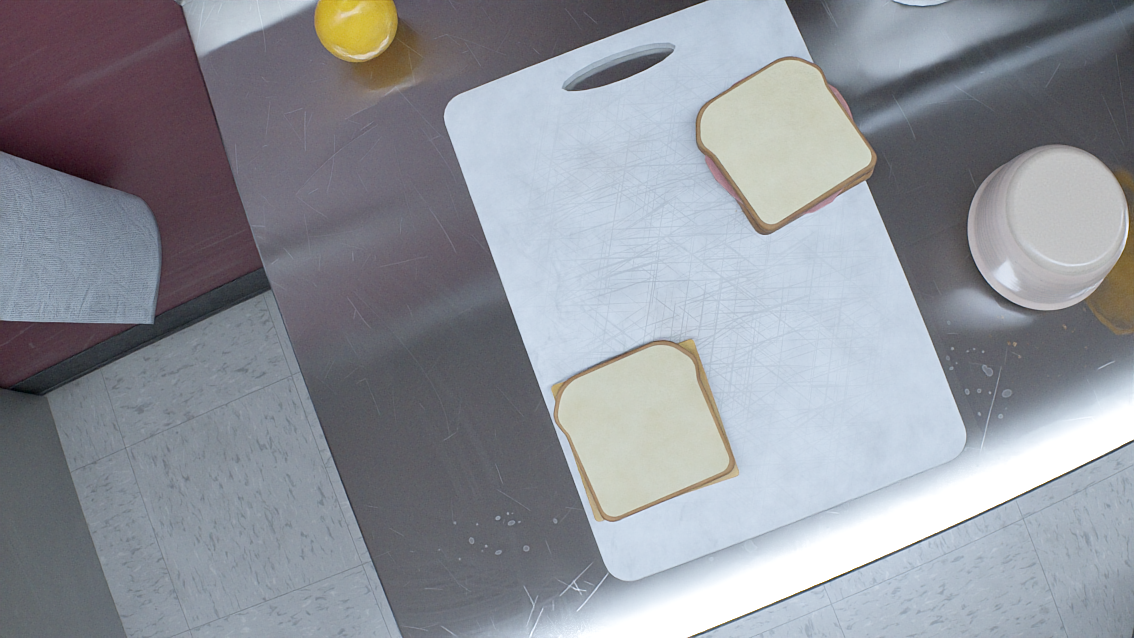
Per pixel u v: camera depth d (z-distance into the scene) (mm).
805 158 869
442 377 916
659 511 874
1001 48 897
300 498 1856
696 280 892
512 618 887
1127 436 848
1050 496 1720
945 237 884
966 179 888
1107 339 859
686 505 872
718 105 882
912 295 872
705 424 854
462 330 919
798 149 871
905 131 898
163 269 1644
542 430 902
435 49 951
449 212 932
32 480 1772
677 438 855
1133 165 873
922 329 867
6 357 1702
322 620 1828
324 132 953
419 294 927
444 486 906
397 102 949
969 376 869
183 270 1681
